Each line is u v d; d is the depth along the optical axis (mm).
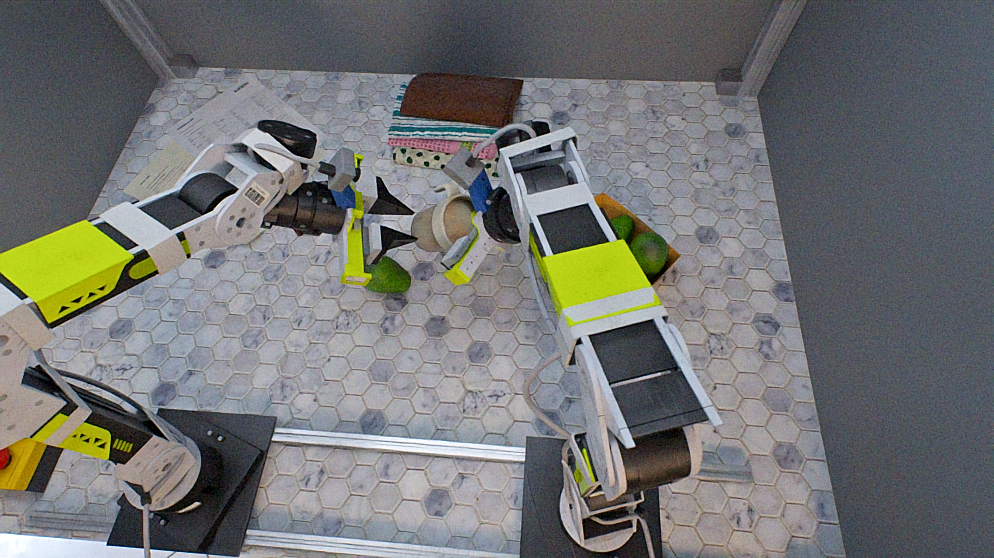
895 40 674
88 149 1022
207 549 729
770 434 791
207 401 851
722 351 852
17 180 890
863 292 706
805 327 849
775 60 1014
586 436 450
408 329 893
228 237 546
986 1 541
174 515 737
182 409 847
